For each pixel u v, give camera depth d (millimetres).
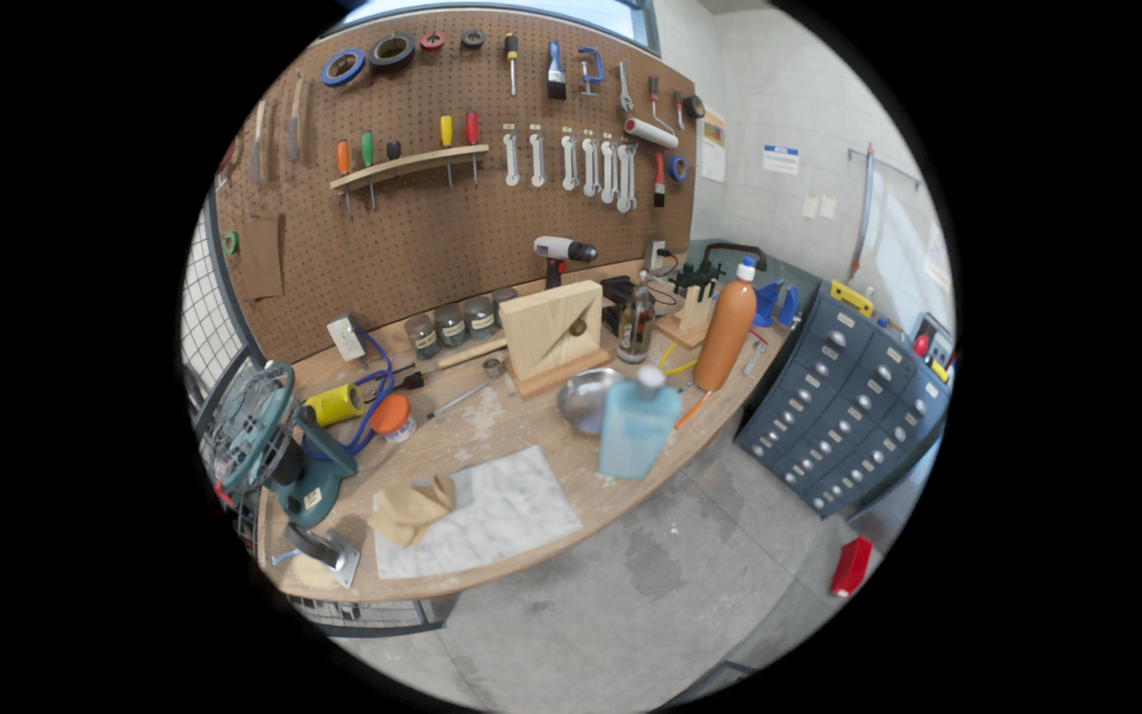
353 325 448
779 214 838
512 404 444
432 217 484
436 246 526
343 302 437
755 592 392
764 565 496
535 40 309
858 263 485
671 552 717
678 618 420
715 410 401
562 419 413
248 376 268
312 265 344
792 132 530
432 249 524
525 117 456
